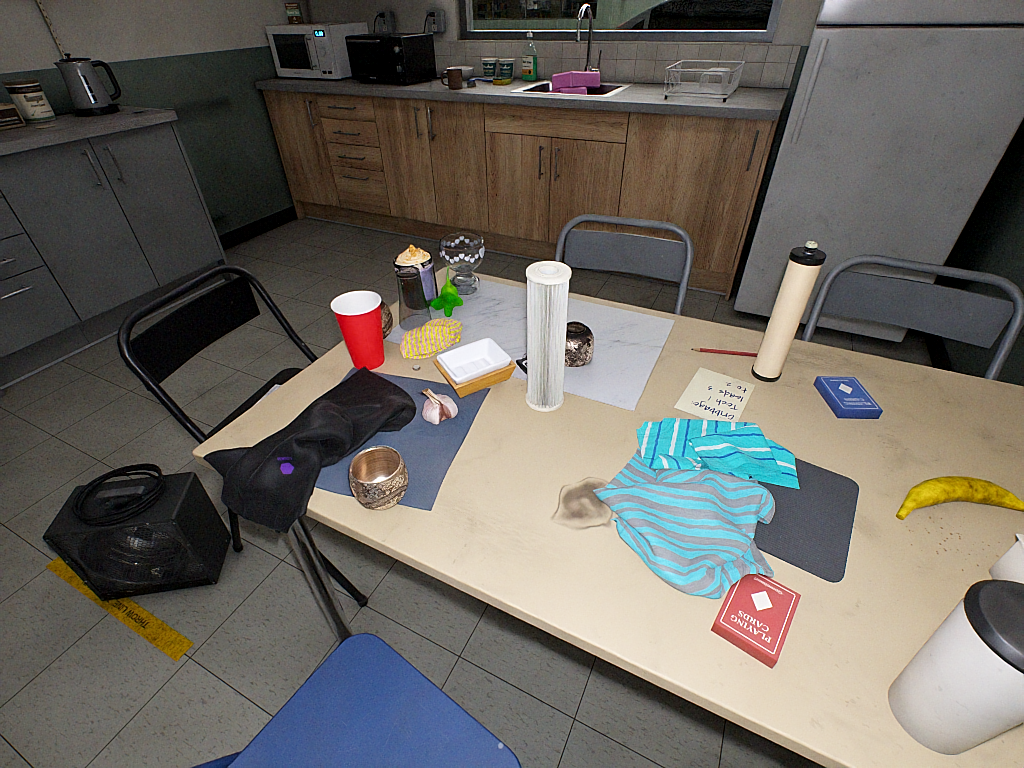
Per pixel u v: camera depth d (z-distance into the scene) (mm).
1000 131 1722
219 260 2897
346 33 3106
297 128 3319
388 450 701
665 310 2586
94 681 1222
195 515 1343
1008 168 1992
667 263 1477
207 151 3086
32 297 2137
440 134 2872
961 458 753
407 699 766
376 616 1335
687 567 595
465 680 1205
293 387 929
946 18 1636
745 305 2448
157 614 1353
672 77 2410
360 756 710
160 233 2530
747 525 639
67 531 1213
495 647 1265
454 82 2716
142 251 2483
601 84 2770
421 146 2971
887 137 1865
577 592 598
